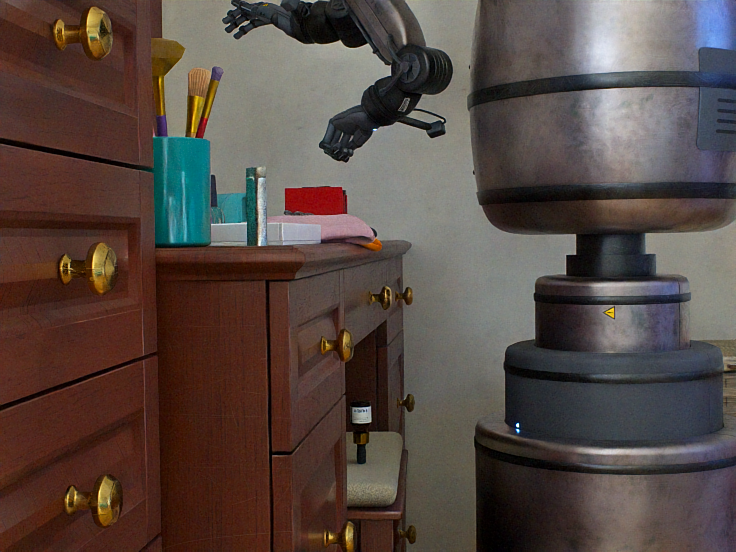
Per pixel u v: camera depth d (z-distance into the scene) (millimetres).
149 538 883
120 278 831
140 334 867
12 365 633
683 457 1417
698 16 1407
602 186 1417
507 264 2270
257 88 2312
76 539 735
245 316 955
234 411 959
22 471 647
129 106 861
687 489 1420
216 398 961
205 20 2318
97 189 774
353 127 1708
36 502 671
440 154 2276
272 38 2305
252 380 957
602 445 1427
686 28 1400
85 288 763
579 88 1414
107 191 795
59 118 707
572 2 1423
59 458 719
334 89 2295
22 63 670
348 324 1356
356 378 1878
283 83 2306
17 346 640
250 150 2318
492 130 1521
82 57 753
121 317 822
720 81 1417
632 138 1400
